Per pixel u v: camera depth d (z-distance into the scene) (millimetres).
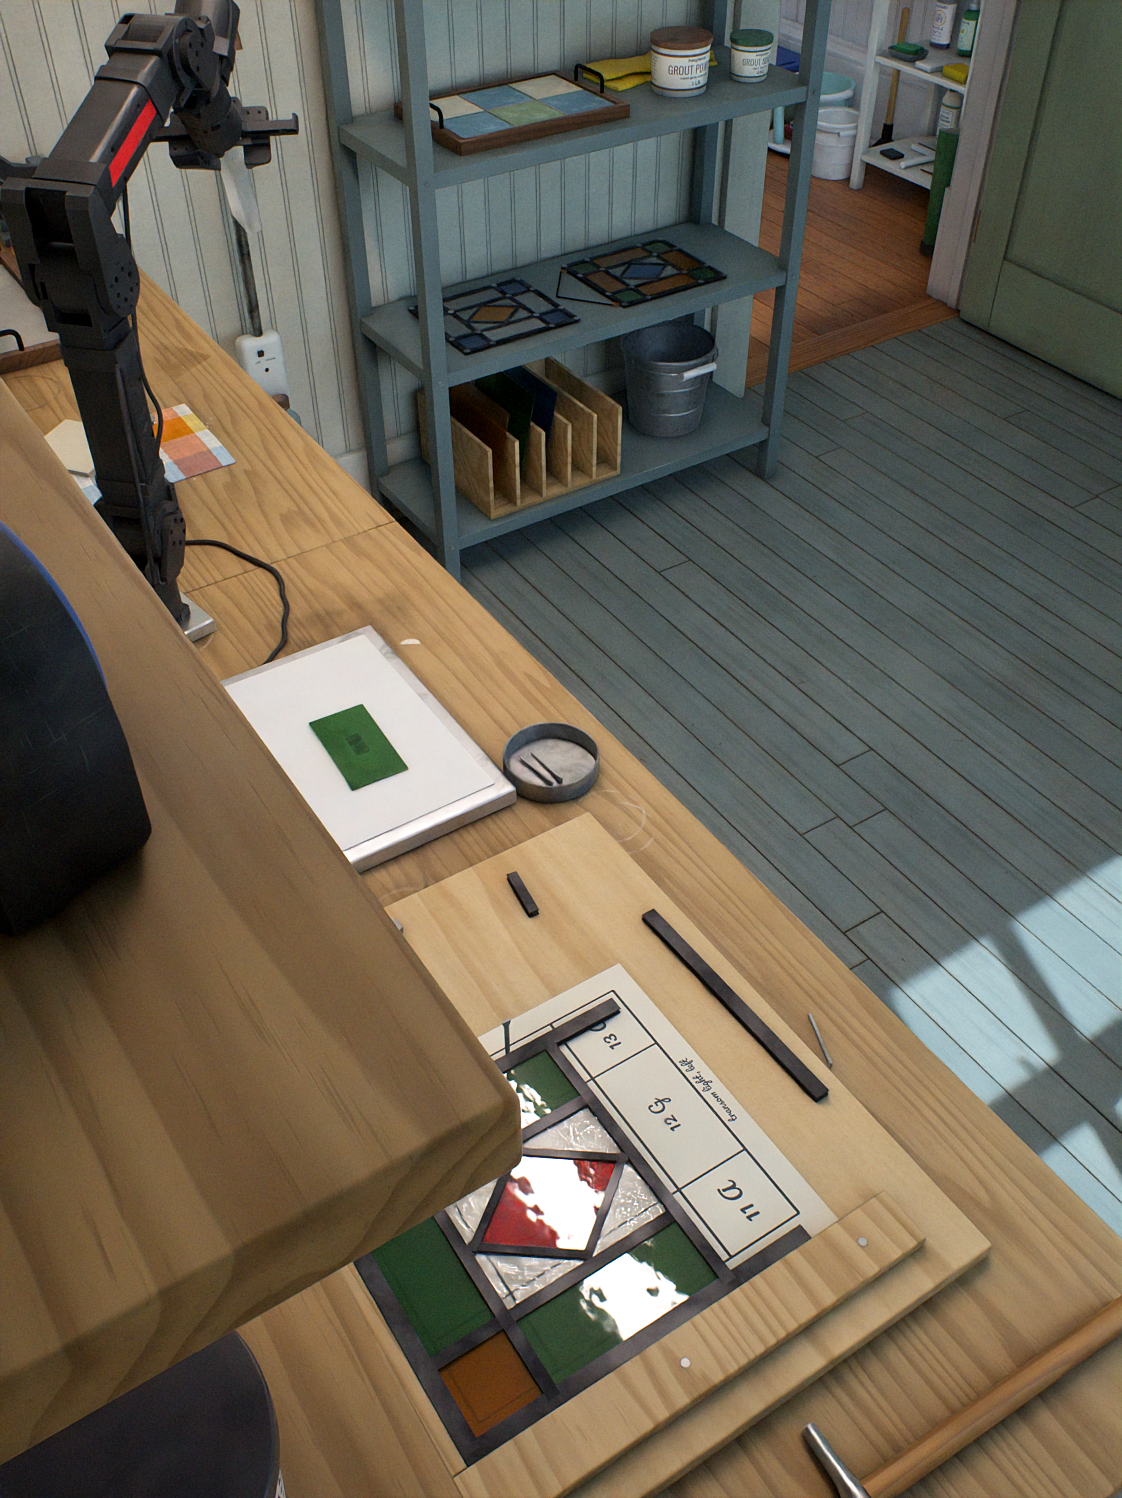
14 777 216
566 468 2969
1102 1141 1971
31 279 1212
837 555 3066
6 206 1170
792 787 2516
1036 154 3500
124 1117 209
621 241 3080
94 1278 190
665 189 3111
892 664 2778
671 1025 1067
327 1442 459
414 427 3110
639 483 3082
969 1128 1018
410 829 1225
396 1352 869
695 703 2694
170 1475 378
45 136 2336
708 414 3260
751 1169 975
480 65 2694
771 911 1176
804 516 3184
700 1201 957
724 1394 860
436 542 2904
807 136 2765
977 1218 965
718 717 2662
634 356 3056
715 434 3190
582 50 2796
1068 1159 1950
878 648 2817
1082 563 3035
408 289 2895
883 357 3767
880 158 4561
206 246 2601
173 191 2508
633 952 1122
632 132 2538
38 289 1217
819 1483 838
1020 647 2815
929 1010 2144
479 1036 1062
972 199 3768
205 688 285
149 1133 207
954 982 2184
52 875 230
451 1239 931
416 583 1537
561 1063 1035
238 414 1825
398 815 1235
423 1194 211
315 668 1392
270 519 1636
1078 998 2159
